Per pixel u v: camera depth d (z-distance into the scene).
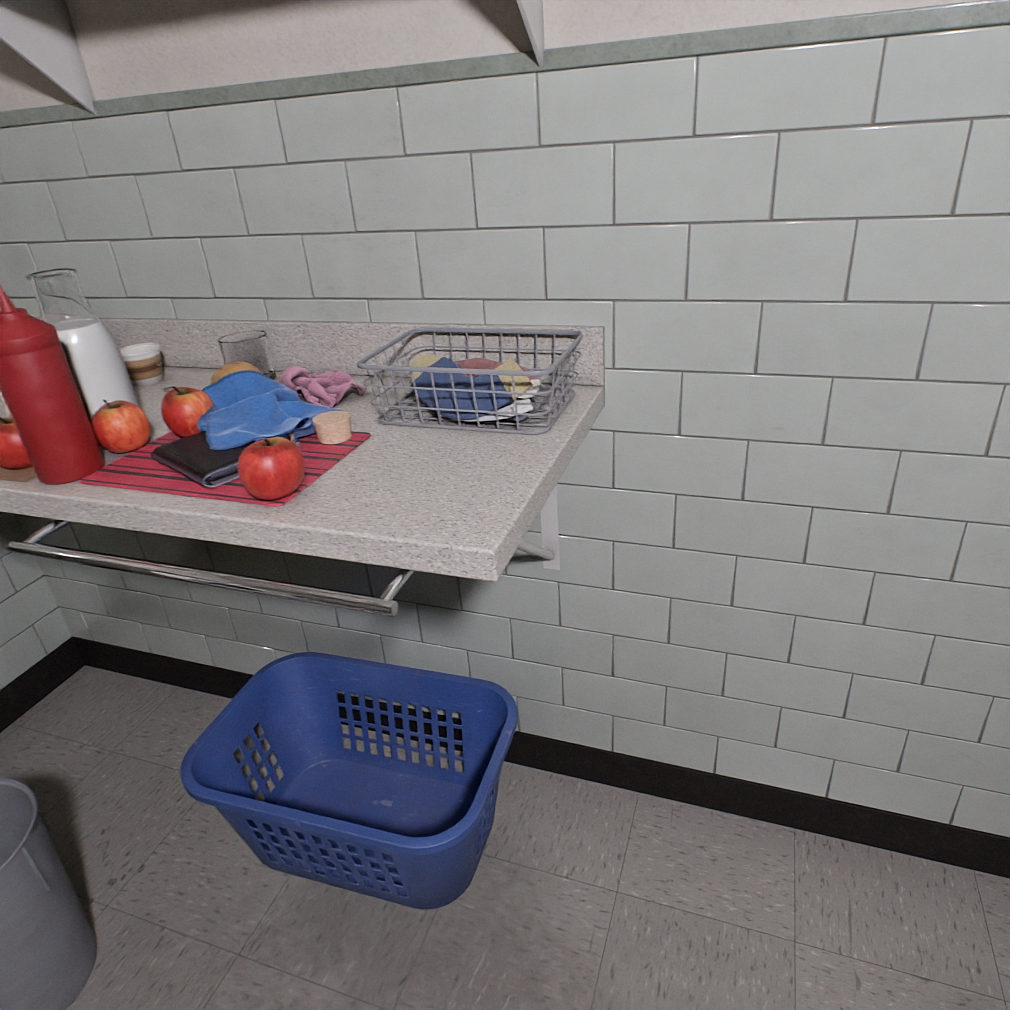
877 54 0.790
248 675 1.754
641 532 1.188
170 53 1.067
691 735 1.366
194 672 1.826
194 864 1.414
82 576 1.793
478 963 1.208
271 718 1.517
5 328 0.810
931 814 1.265
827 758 1.286
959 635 1.086
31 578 1.817
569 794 1.496
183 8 1.028
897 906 1.243
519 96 0.932
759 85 0.840
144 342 1.335
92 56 1.112
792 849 1.351
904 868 1.302
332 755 1.615
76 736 1.750
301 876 1.366
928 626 1.096
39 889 1.106
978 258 0.849
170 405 0.962
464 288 1.086
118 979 1.228
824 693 1.220
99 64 1.114
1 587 1.746
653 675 1.327
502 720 1.392
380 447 0.925
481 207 1.018
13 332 0.809
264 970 1.223
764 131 0.862
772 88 0.837
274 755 1.524
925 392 0.939
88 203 1.243
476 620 1.411
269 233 1.152
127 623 1.827
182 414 0.962
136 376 1.233
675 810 1.444
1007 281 0.851
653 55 0.858
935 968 1.151
